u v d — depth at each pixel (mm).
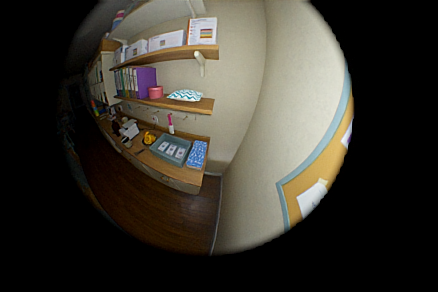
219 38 400
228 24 344
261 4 195
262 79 445
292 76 191
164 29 415
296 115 173
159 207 471
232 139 688
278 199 97
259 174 283
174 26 399
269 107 357
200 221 382
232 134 665
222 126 652
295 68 168
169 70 550
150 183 768
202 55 380
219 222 322
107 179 438
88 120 1381
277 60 272
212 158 866
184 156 500
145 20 298
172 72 553
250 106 537
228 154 786
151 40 299
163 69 555
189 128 732
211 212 507
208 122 663
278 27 185
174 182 522
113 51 441
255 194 226
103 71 403
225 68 475
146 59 384
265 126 369
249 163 427
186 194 742
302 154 109
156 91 476
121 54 362
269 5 150
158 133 781
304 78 133
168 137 689
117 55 368
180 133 760
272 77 333
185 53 345
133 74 394
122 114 951
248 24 312
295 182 80
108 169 604
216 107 596
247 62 427
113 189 368
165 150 590
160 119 773
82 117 1300
